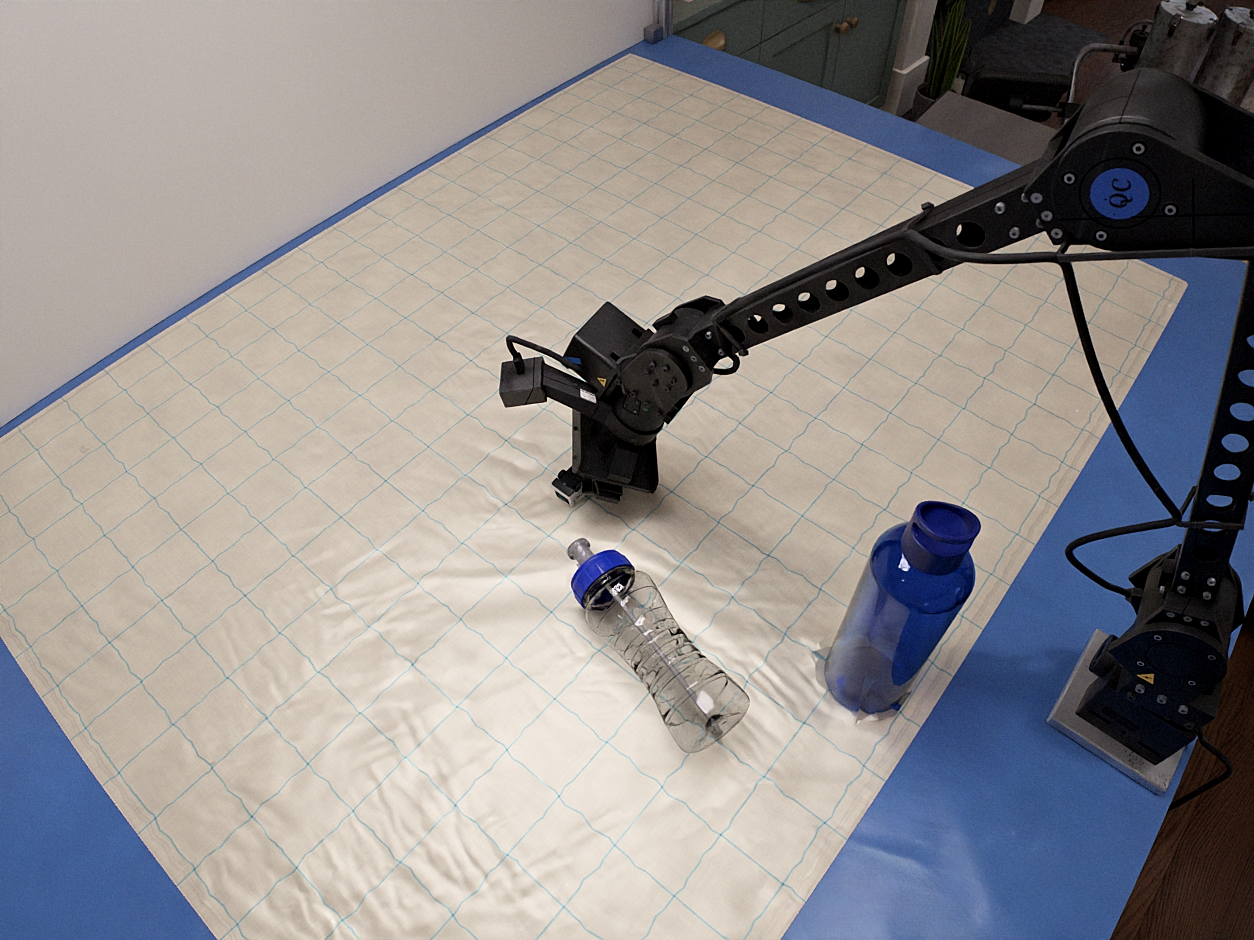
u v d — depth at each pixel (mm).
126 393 1018
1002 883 659
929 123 1759
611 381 785
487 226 1210
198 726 752
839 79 2472
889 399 989
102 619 821
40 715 757
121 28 861
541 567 855
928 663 782
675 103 1422
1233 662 1664
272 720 756
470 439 960
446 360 1040
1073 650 786
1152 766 699
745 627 809
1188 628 580
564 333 1066
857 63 2522
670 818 700
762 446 947
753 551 862
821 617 814
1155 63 2116
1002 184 470
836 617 814
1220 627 584
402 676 783
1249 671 1650
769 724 749
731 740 741
